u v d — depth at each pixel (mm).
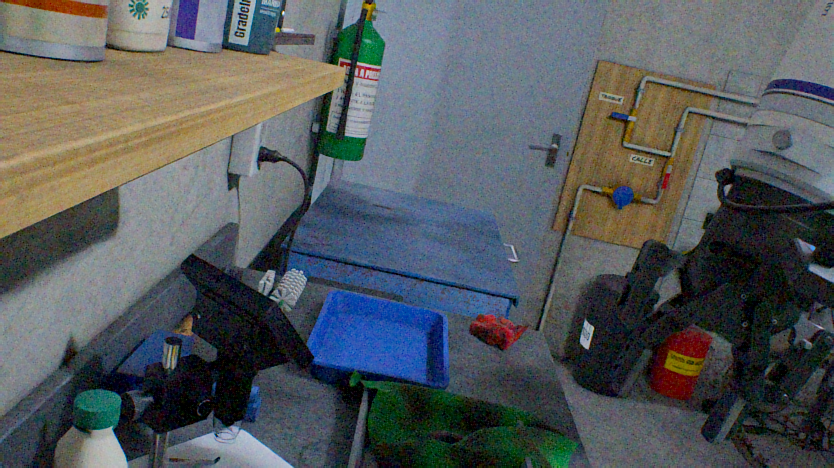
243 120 330
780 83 467
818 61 447
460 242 1784
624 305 491
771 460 3008
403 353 1115
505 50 3073
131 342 865
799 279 392
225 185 1231
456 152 3189
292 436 838
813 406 2502
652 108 3290
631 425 3063
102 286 792
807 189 442
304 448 820
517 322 3401
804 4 3166
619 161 3357
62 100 219
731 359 3597
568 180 3389
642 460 2795
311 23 1706
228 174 1235
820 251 397
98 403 533
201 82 335
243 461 749
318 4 1744
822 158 437
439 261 1591
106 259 787
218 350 676
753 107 3279
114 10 382
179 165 964
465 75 3101
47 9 293
